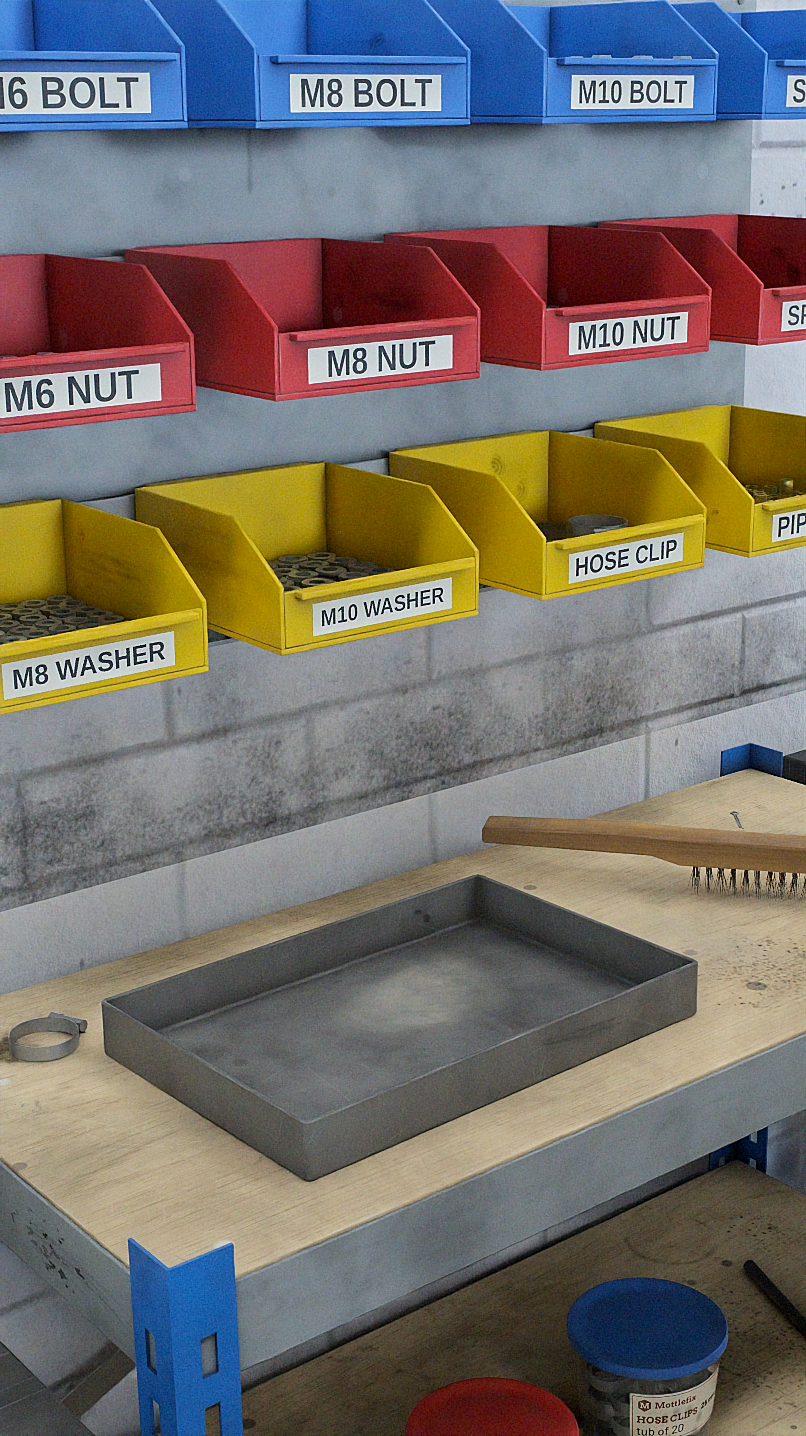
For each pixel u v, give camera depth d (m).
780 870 1.333
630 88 1.194
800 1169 1.867
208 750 1.328
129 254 1.176
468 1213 1.006
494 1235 1.022
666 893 1.368
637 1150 1.080
